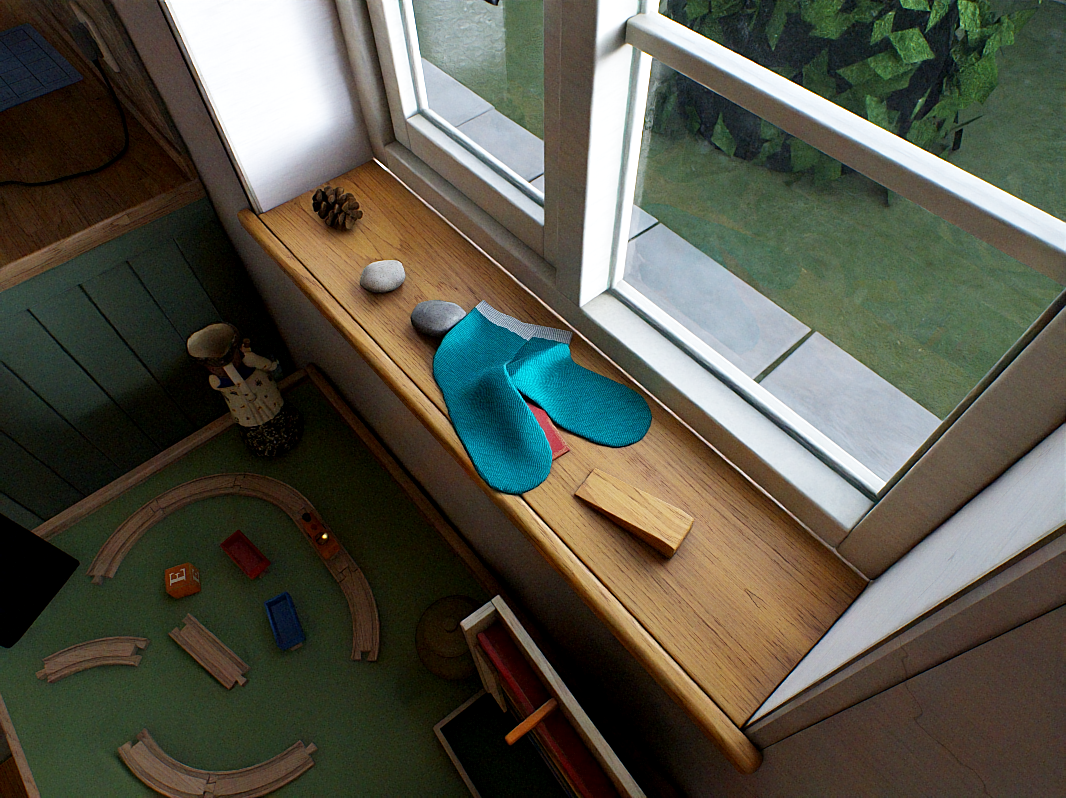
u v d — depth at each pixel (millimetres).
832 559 679
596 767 694
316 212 978
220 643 1053
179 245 1245
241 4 788
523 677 729
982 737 327
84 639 1069
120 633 1074
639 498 697
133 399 1392
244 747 981
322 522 1169
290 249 936
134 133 1239
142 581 1122
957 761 356
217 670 1033
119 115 1271
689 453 749
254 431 1187
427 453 1000
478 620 717
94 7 991
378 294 887
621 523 693
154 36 851
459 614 963
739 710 601
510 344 827
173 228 1211
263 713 1007
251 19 805
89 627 1080
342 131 984
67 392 1282
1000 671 290
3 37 1428
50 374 1236
